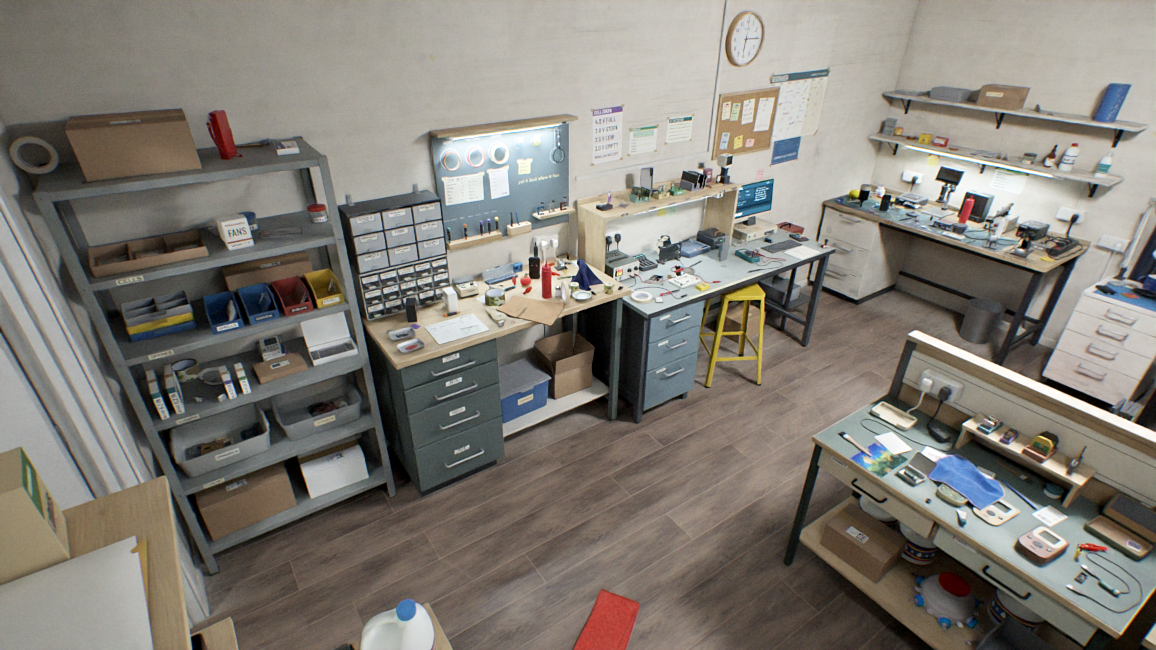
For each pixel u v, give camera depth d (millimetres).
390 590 2643
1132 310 3506
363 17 2474
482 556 2799
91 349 2118
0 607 692
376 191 2805
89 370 1907
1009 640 2277
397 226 2765
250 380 2560
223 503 2649
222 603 2589
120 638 663
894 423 2451
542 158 3217
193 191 2396
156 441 2323
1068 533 1986
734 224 4224
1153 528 1938
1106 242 3971
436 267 3043
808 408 3783
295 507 2869
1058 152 4076
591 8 3030
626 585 2671
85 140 1889
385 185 2817
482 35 2778
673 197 3599
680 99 3609
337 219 2350
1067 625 1812
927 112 4671
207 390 2497
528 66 2970
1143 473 1977
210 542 2693
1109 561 1894
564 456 3387
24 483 715
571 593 2634
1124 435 1998
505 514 3018
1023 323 4529
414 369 2666
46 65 2016
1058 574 1850
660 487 3185
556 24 2960
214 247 2269
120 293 2405
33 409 1821
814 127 4445
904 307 4962
